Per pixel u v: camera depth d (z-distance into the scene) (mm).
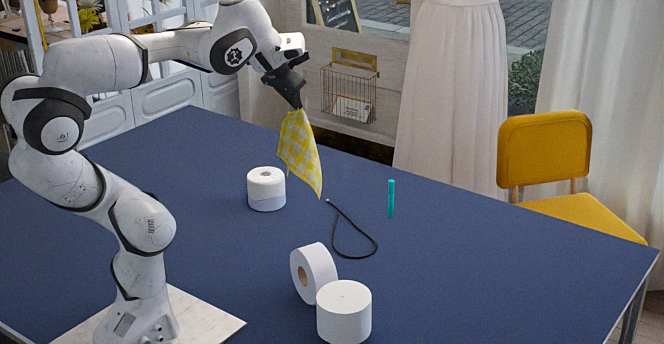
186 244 2143
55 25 4047
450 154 3035
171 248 2124
